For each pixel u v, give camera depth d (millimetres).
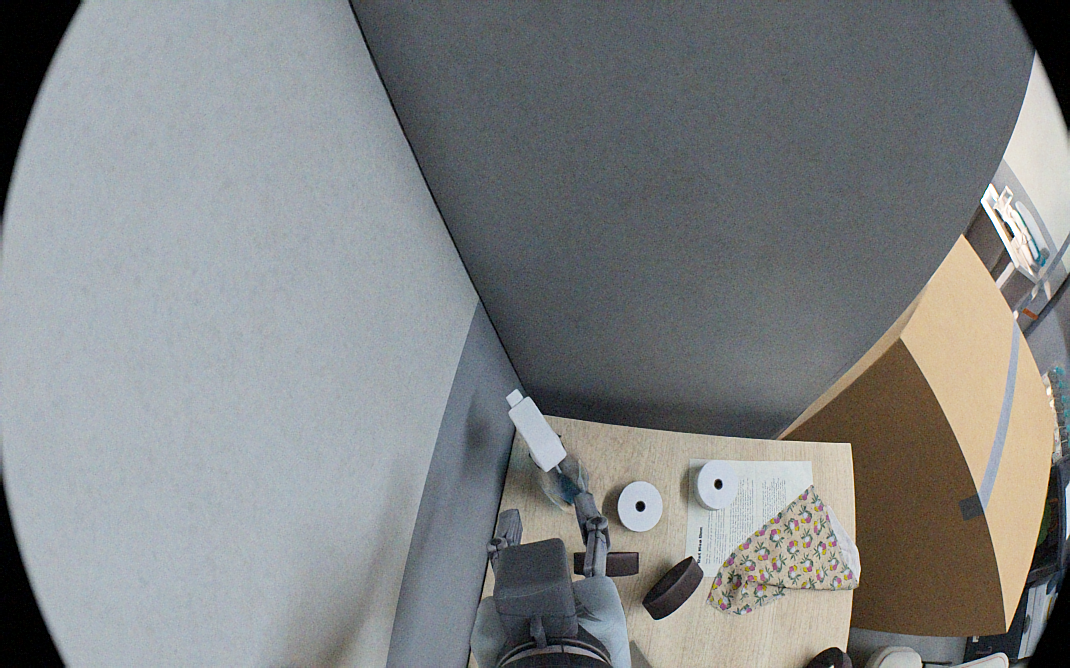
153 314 70
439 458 325
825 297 252
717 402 486
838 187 165
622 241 274
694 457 485
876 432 583
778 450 456
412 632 266
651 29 134
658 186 221
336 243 177
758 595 363
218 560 94
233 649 85
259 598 114
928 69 63
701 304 314
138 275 60
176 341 82
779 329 310
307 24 110
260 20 81
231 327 112
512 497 510
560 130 202
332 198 168
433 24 148
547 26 145
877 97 103
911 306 566
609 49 150
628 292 327
